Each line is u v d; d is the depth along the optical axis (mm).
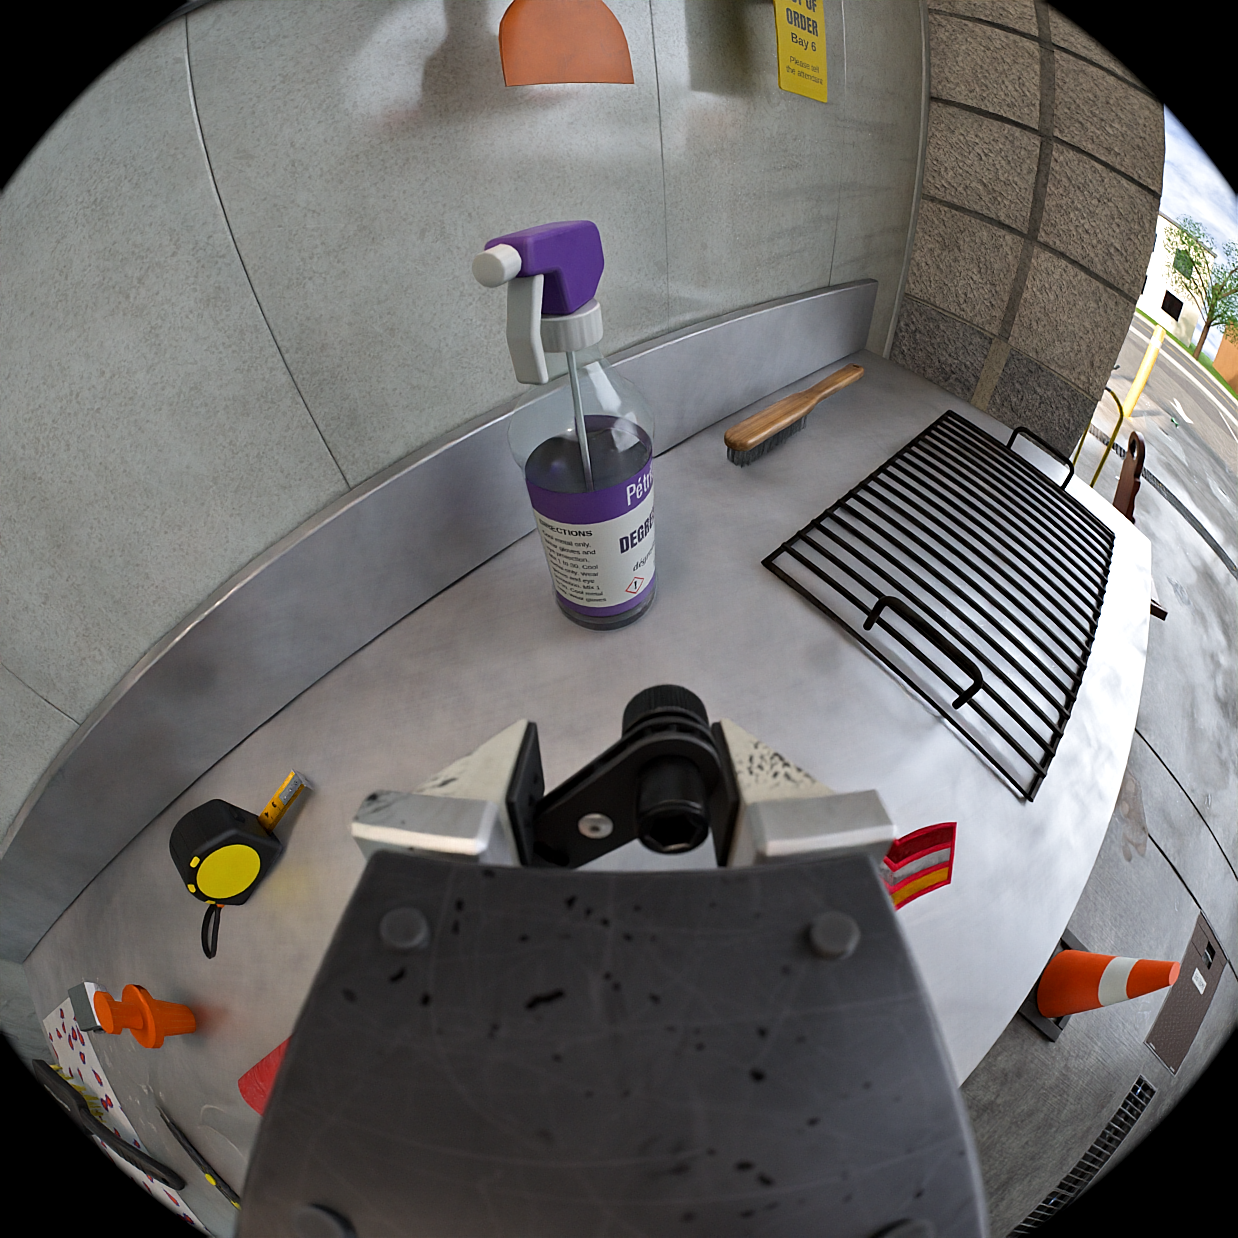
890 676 304
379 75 110
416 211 192
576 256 163
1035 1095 390
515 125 180
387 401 267
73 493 136
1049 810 225
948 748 268
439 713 317
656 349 364
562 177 226
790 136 283
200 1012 168
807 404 446
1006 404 589
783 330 455
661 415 423
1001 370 564
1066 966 570
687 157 260
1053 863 203
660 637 340
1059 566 336
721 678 317
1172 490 1686
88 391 117
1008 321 499
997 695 271
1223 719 810
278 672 302
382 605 342
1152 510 1568
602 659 333
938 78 249
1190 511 1563
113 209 65
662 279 339
